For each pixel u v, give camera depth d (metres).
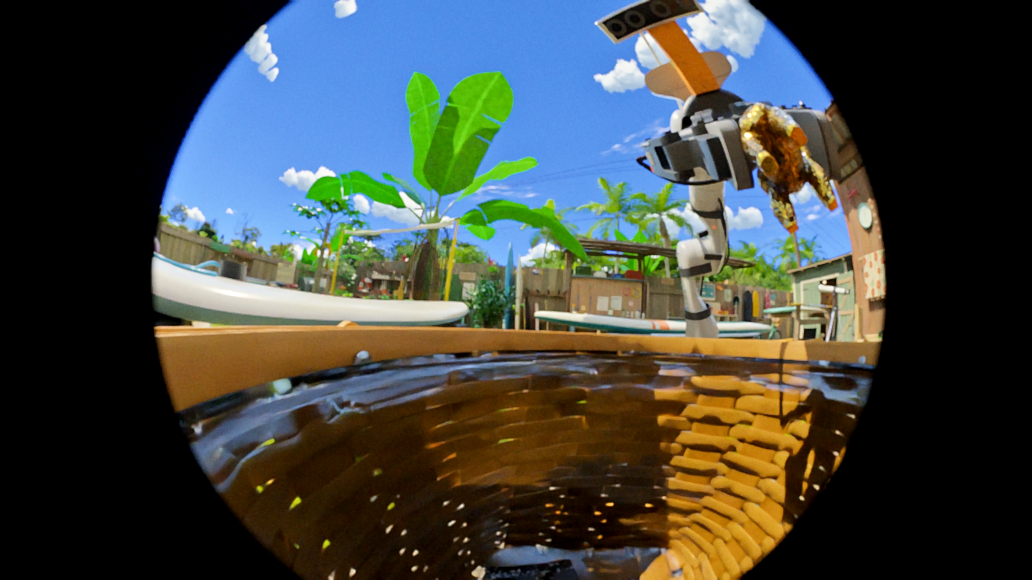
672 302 3.965
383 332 0.092
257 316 0.143
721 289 3.721
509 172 2.587
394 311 0.478
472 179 1.772
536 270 4.496
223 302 0.090
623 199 14.459
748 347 0.122
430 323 0.622
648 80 0.112
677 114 0.192
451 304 1.131
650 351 0.184
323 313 0.267
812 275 2.253
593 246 3.999
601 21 0.069
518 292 3.951
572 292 4.321
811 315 1.538
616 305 4.138
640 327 1.724
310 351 0.053
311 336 0.054
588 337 0.194
